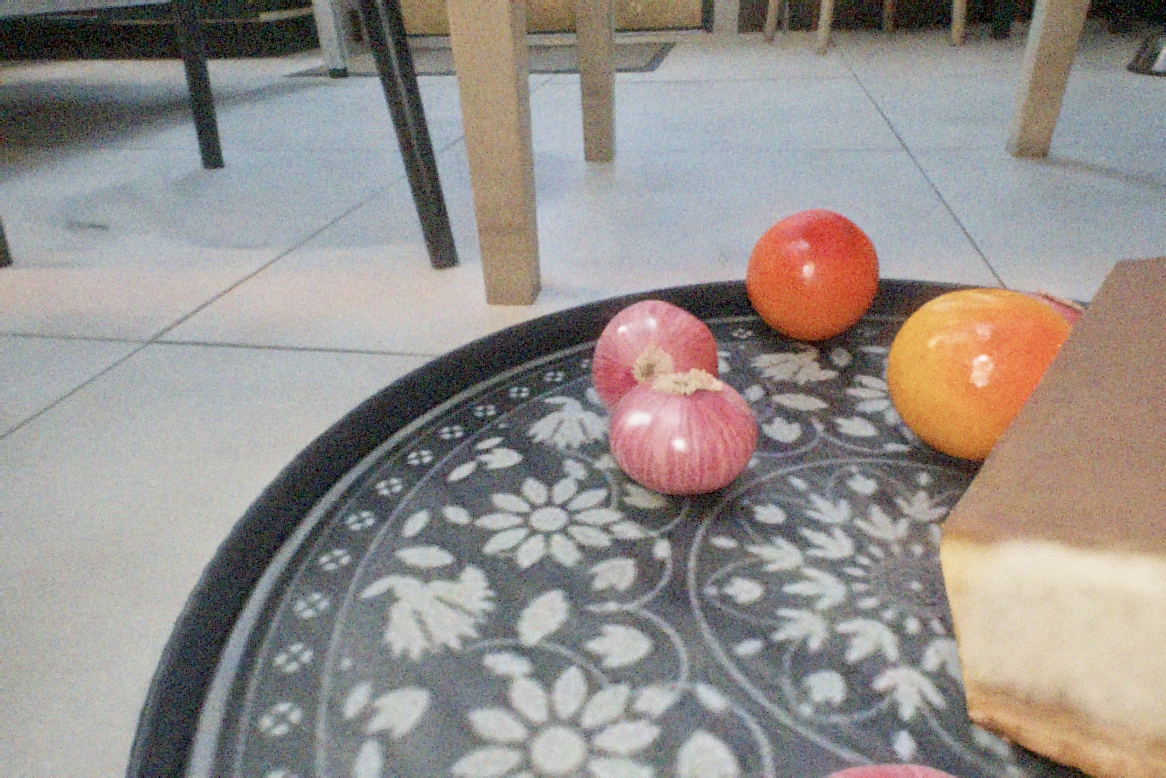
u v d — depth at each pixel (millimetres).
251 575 325
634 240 720
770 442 399
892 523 341
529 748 252
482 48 509
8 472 426
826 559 323
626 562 326
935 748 247
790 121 1160
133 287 662
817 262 448
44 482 417
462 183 926
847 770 198
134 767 225
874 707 260
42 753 273
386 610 307
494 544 339
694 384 347
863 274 454
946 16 2191
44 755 272
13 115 1456
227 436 449
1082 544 200
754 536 337
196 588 287
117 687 296
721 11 2289
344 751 254
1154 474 217
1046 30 852
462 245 727
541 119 1262
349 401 479
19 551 368
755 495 362
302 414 467
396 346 543
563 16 2371
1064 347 311
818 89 1395
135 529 378
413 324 575
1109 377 277
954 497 355
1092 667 207
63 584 347
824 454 388
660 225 755
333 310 604
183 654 268
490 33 504
